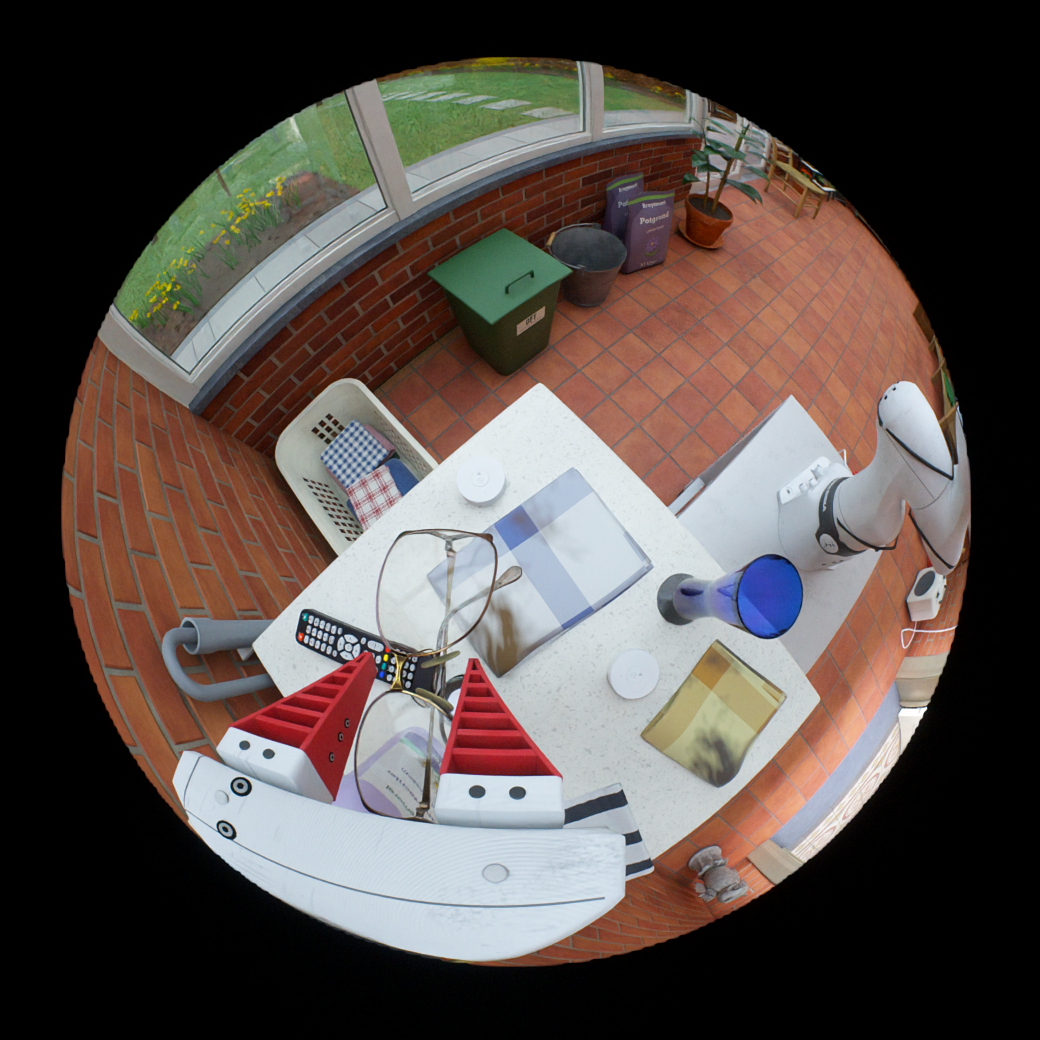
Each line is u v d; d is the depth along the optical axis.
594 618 0.443
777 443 0.615
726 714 0.398
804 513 0.520
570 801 0.393
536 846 0.068
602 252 1.392
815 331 1.443
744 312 1.473
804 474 0.591
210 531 0.650
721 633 0.428
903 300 1.532
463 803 0.082
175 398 0.789
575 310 1.504
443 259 1.164
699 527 0.595
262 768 0.082
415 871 0.059
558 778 0.091
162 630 0.360
